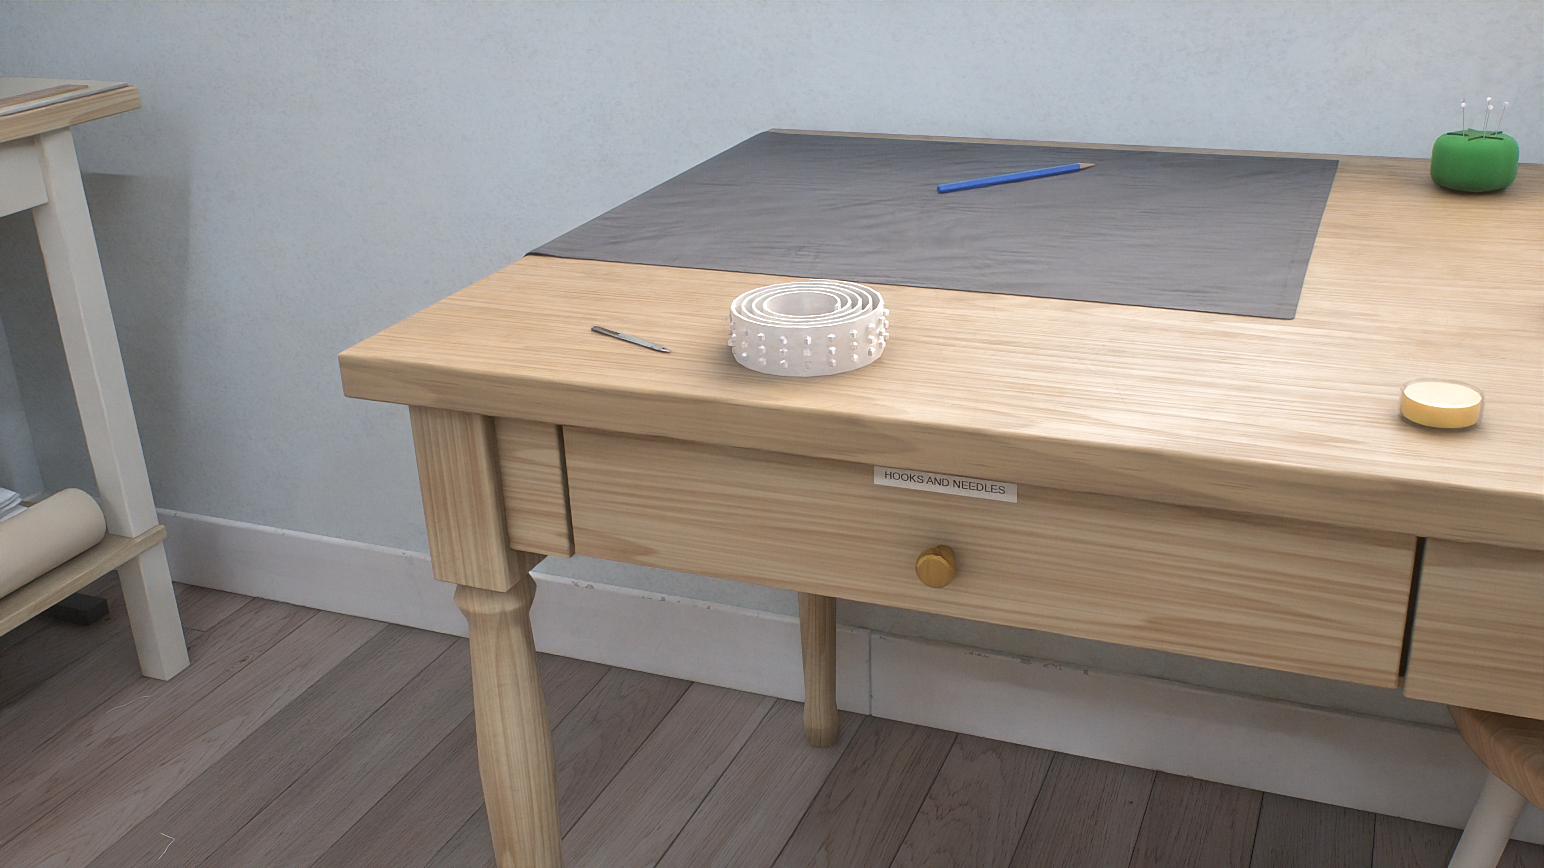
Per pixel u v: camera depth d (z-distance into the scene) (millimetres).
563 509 1030
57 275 1820
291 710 1957
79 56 1995
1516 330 961
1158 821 1684
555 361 972
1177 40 1464
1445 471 771
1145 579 884
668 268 1157
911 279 1105
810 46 1607
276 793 1792
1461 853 1192
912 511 926
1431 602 824
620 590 1975
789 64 1624
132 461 1930
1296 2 1411
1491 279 1059
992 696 1815
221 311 2071
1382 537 821
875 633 1850
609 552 1029
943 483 910
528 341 1010
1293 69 1434
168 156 2002
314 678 2028
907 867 1627
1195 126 1488
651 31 1670
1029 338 980
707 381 928
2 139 1677
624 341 1003
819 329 919
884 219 1264
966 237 1204
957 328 1003
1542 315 985
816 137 1578
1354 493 776
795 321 931
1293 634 862
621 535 1019
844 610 1867
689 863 1646
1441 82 1390
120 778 1832
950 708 1845
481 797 1770
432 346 1008
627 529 1016
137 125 2002
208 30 1899
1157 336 974
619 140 1737
